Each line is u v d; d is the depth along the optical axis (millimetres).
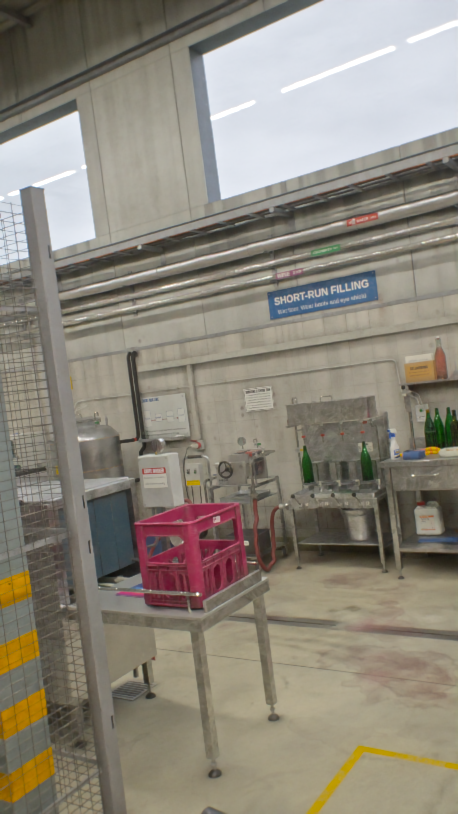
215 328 6567
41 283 2353
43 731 2394
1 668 2108
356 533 5523
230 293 6443
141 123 6797
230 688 3627
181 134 6564
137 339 7079
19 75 7594
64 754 2547
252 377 6387
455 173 5289
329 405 5539
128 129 6887
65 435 2364
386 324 5685
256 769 2845
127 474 7321
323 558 5940
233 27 6214
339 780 2695
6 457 2363
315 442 5967
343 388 5937
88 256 6870
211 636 4418
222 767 2892
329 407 5541
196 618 2785
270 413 6338
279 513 6387
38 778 2361
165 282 6825
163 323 6885
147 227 6878
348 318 5854
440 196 5222
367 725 3080
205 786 2773
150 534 2976
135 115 6826
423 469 4907
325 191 5498
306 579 5390
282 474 6331
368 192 5663
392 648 3875
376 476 5581
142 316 7016
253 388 6402
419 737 2932
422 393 5582
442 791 2554
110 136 7014
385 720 3104
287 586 5271
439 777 2640
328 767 2794
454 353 5420
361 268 5753
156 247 6708
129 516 3632
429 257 5453
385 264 5643
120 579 3536
